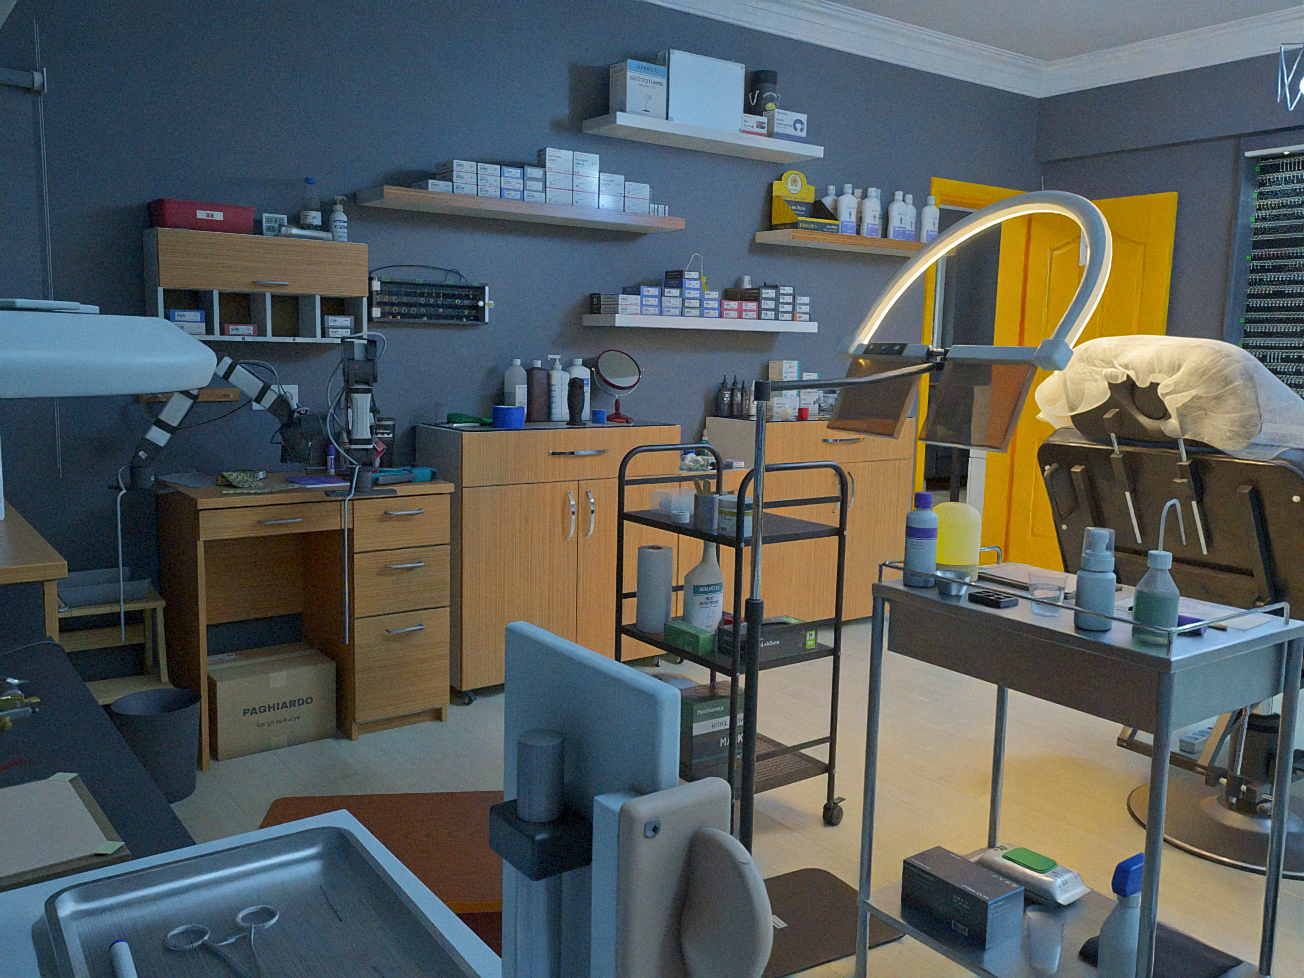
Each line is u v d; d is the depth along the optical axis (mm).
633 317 4197
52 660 1563
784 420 4540
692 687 2977
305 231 3515
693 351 4685
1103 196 5685
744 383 4777
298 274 3481
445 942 644
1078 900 2050
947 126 5454
